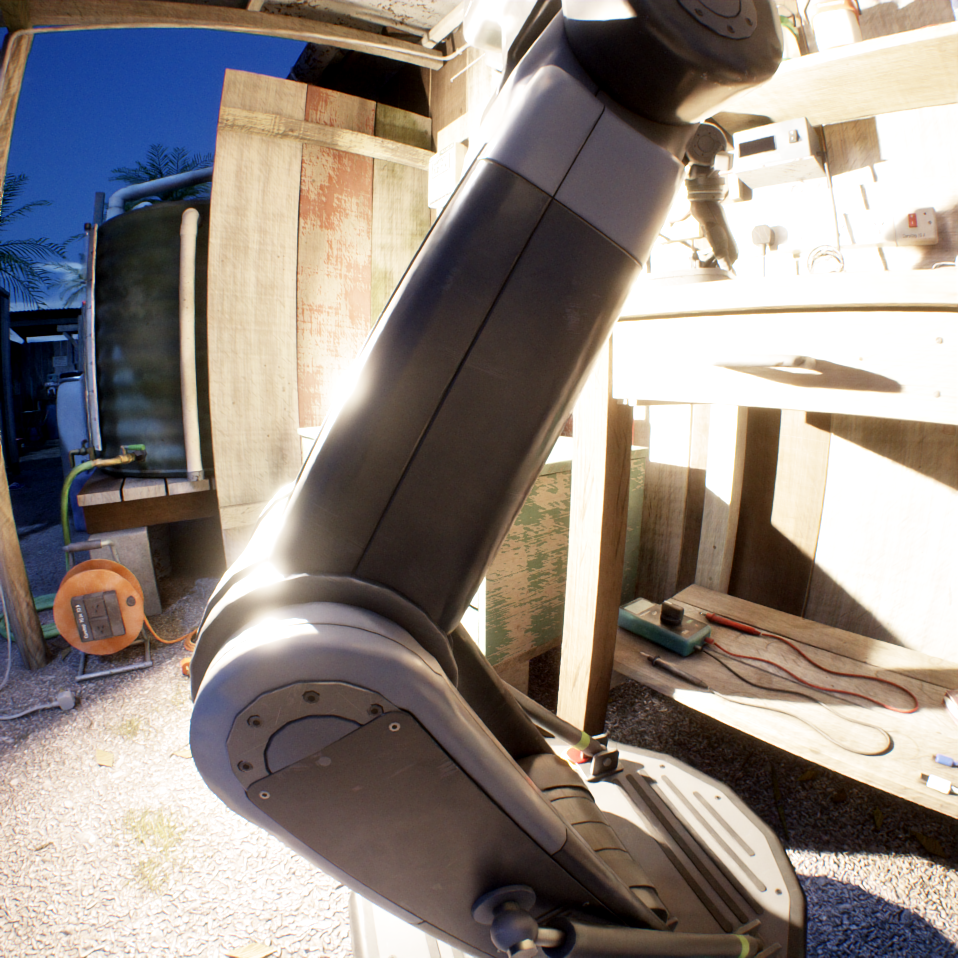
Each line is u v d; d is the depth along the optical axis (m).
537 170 0.170
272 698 0.135
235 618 0.163
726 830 0.447
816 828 0.615
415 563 0.184
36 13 0.714
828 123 0.680
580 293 0.183
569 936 0.175
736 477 0.931
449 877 0.170
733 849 0.418
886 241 0.619
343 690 0.141
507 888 0.180
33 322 6.308
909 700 0.508
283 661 0.136
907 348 0.316
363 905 0.375
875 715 0.497
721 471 0.937
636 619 0.795
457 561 0.188
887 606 0.726
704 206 0.622
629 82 0.198
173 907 0.481
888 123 0.590
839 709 0.528
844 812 0.631
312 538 0.172
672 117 0.216
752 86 0.180
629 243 0.186
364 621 0.160
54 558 1.831
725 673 0.659
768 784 0.750
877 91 0.532
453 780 0.159
